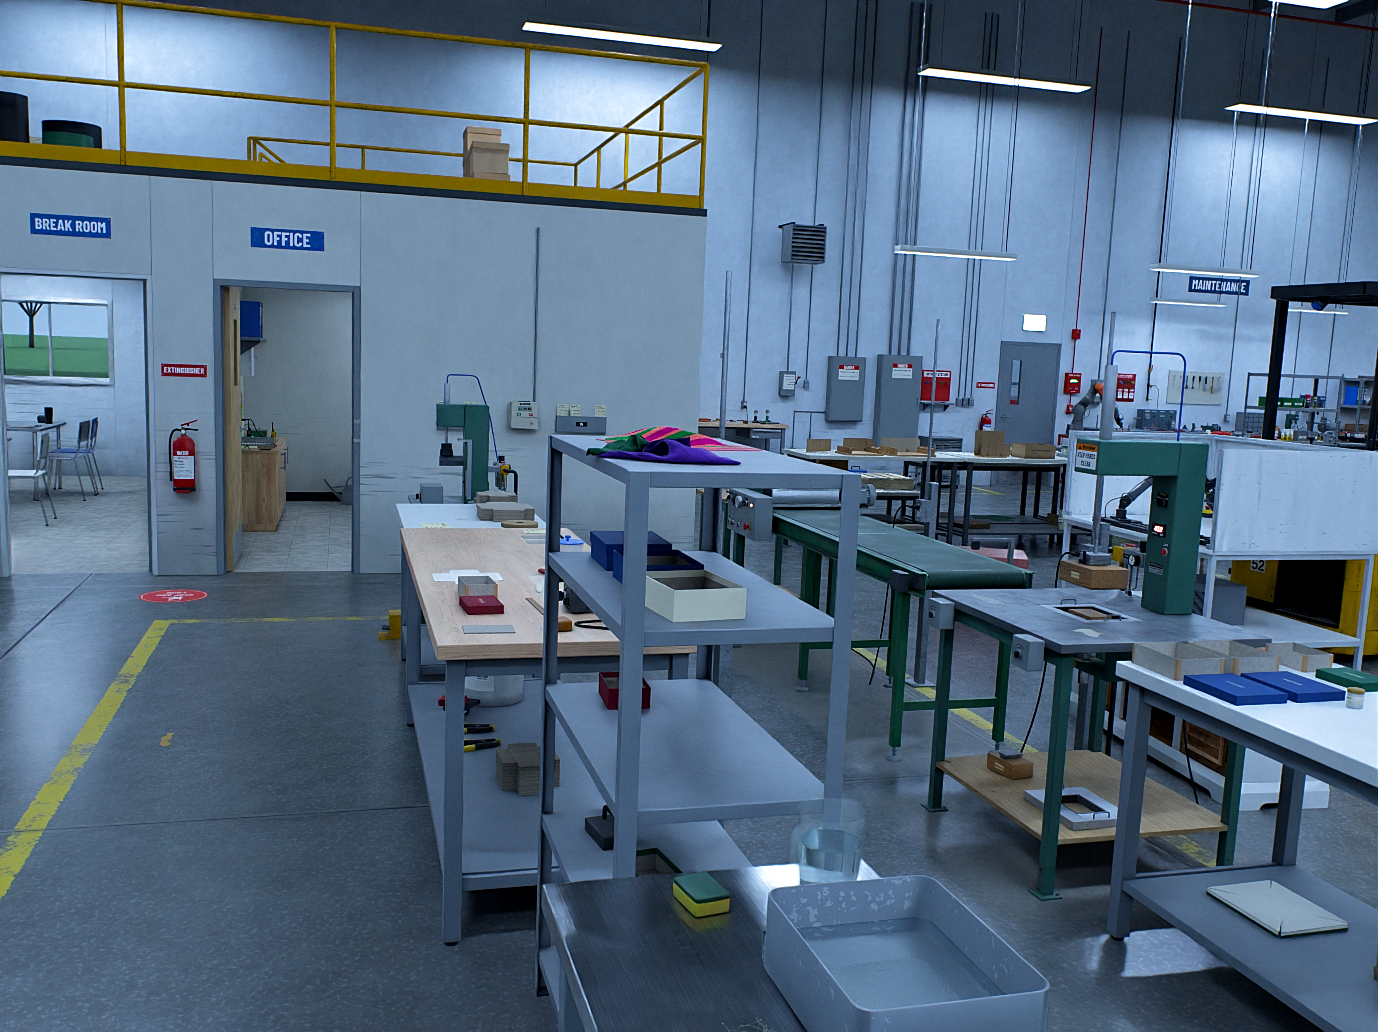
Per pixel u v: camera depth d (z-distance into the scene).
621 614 2.262
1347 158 18.744
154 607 7.668
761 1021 1.681
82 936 3.458
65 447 14.450
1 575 8.411
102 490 13.248
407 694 5.445
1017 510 14.866
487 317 9.051
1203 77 17.862
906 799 4.816
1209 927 3.358
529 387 9.211
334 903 3.724
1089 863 4.260
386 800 4.582
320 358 12.874
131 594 8.023
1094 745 4.868
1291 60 18.223
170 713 5.531
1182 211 18.093
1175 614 4.356
